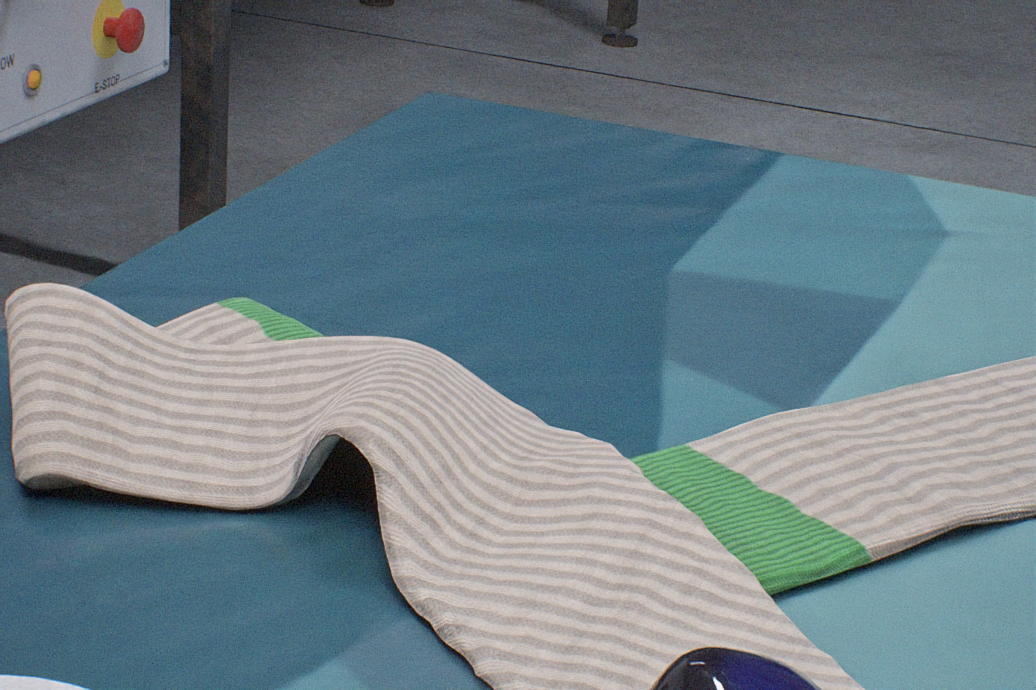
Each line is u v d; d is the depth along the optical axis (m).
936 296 0.643
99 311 0.527
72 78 2.078
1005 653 0.456
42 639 0.436
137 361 0.520
